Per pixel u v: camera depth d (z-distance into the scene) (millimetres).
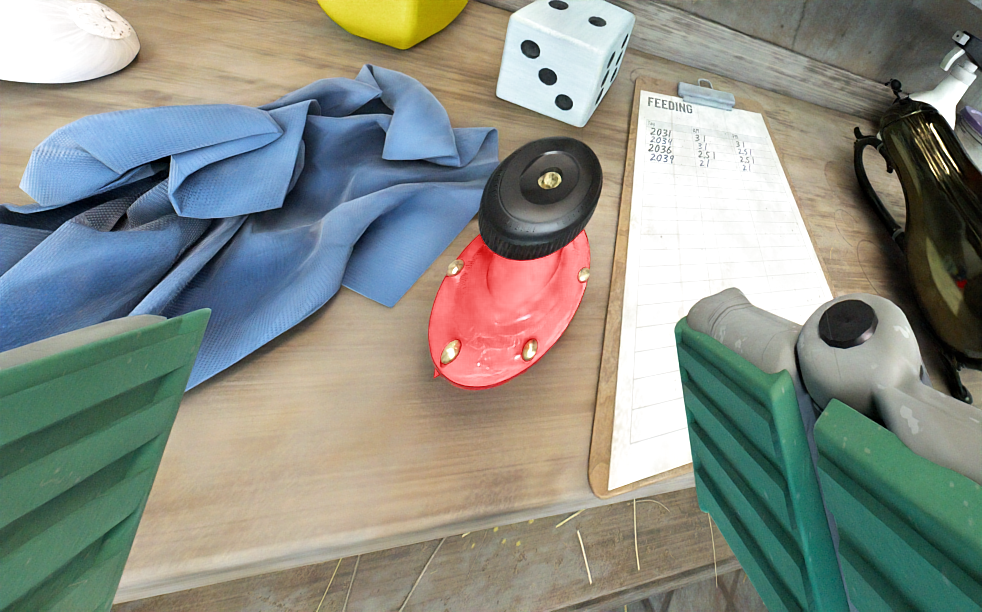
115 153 136
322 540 114
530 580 404
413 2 263
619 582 429
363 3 260
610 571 432
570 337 186
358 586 360
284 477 120
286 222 172
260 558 108
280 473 120
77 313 125
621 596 431
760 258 277
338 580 358
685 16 465
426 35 309
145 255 139
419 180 210
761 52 519
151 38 216
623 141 322
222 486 114
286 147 175
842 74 574
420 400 146
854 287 301
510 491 137
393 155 209
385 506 123
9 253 126
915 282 282
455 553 397
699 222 280
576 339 186
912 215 315
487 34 362
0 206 133
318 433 129
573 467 150
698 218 283
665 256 243
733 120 429
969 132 597
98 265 131
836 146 503
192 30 231
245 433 123
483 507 132
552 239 126
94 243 131
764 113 482
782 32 537
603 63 286
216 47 229
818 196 385
